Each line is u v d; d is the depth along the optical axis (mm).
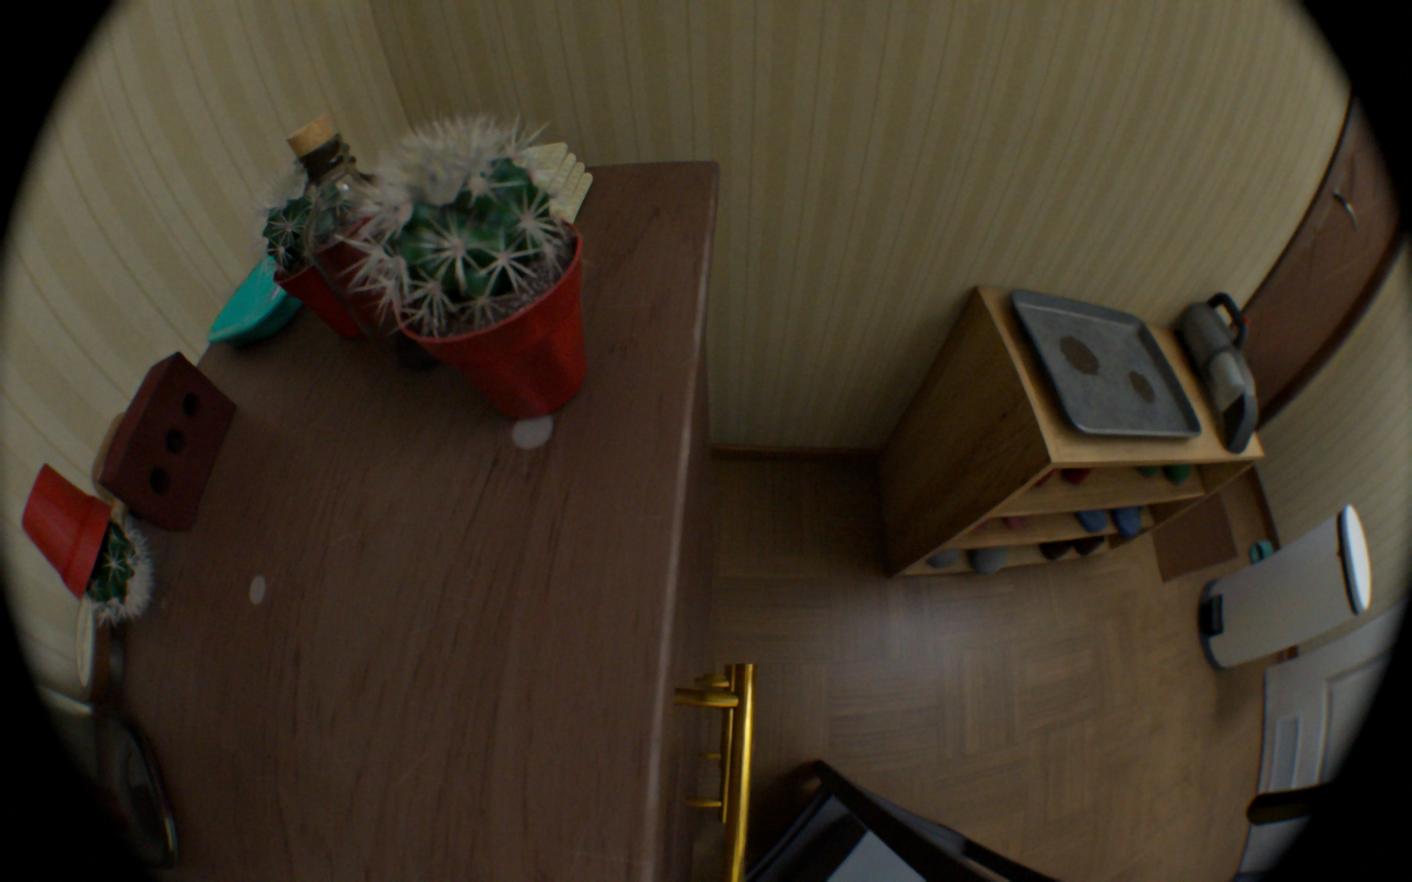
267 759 57
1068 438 386
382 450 124
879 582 834
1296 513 522
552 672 88
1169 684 546
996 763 571
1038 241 454
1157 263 415
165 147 89
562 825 65
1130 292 477
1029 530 659
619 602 98
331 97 241
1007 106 318
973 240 478
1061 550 729
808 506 944
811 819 469
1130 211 366
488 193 71
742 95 366
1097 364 442
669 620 96
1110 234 408
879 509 930
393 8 239
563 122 394
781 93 361
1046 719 601
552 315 98
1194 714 460
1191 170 271
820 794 503
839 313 621
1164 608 672
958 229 469
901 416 839
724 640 783
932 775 584
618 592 100
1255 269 322
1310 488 460
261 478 117
